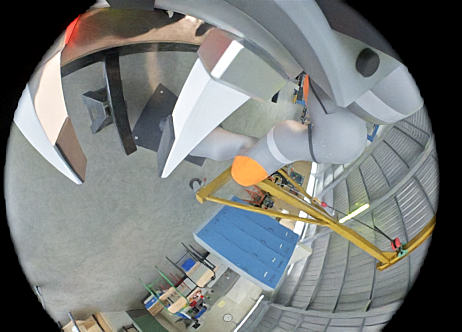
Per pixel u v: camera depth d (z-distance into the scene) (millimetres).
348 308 918
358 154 172
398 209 1063
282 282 3789
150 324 1597
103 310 859
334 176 5886
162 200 1308
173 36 191
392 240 542
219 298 3267
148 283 1774
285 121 341
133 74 508
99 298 800
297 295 2675
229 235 2289
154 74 616
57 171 352
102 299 851
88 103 351
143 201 1093
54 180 342
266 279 1704
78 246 569
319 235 3941
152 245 1478
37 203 223
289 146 320
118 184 806
